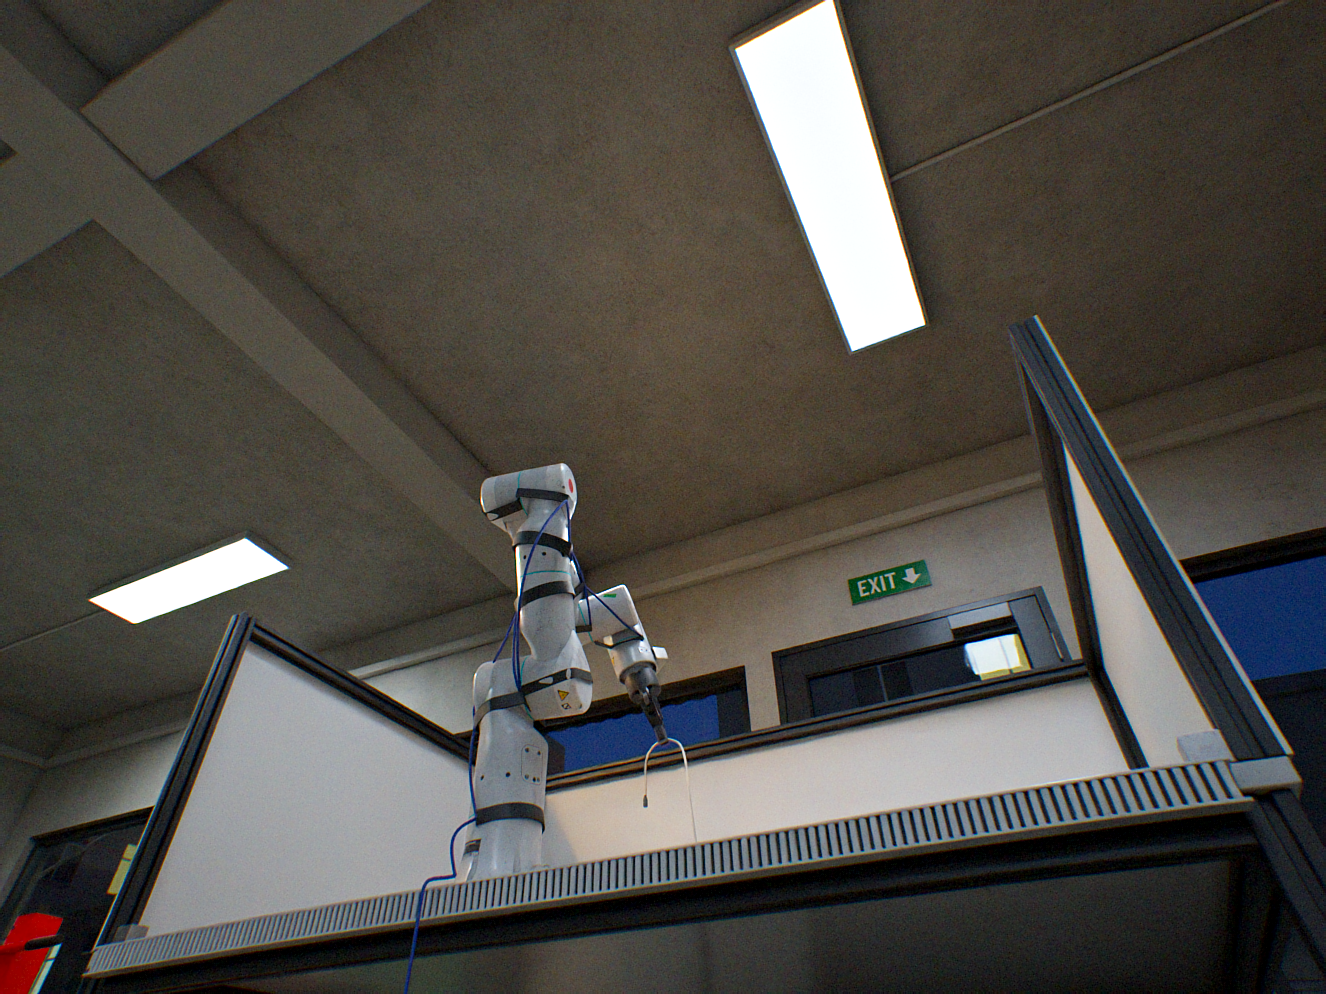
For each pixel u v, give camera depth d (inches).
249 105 81.89
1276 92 88.57
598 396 123.04
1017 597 113.37
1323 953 27.45
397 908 45.41
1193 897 42.41
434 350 116.19
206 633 177.67
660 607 143.72
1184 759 32.87
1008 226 100.62
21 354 116.99
